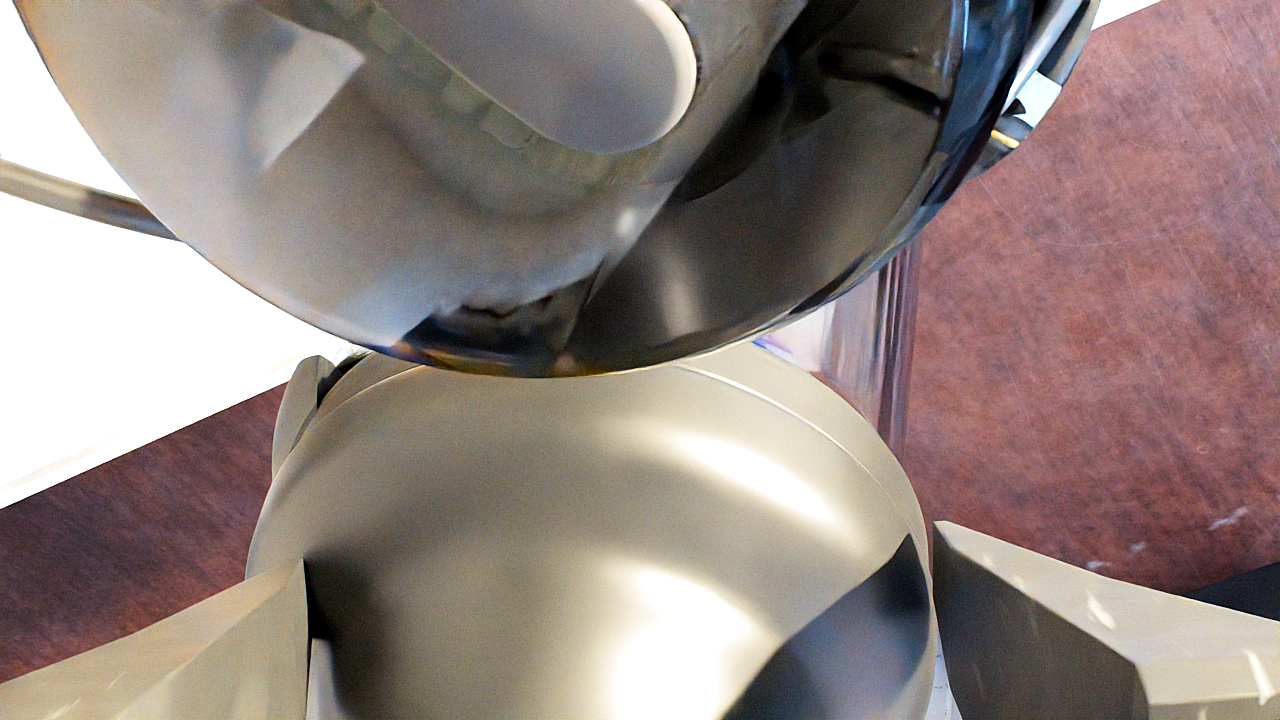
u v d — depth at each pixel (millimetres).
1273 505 1785
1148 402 1735
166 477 1926
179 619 260
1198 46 1531
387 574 284
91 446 579
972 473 1805
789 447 282
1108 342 1704
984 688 269
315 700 299
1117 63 1549
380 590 284
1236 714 213
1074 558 1849
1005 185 1626
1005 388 1745
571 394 278
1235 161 1586
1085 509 1813
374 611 284
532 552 277
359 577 286
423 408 282
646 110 165
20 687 232
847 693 290
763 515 278
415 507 281
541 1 162
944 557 282
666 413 278
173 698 236
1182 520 1807
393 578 283
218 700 250
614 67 163
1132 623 233
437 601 278
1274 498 1780
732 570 279
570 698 269
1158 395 1729
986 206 1640
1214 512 1798
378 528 284
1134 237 1639
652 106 164
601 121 166
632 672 271
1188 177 1600
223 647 252
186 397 561
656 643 273
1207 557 1829
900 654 291
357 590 287
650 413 278
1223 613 234
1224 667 216
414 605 279
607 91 165
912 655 293
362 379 298
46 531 1990
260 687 265
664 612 275
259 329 544
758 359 291
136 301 544
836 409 295
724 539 278
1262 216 1612
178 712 238
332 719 285
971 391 1751
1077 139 1593
